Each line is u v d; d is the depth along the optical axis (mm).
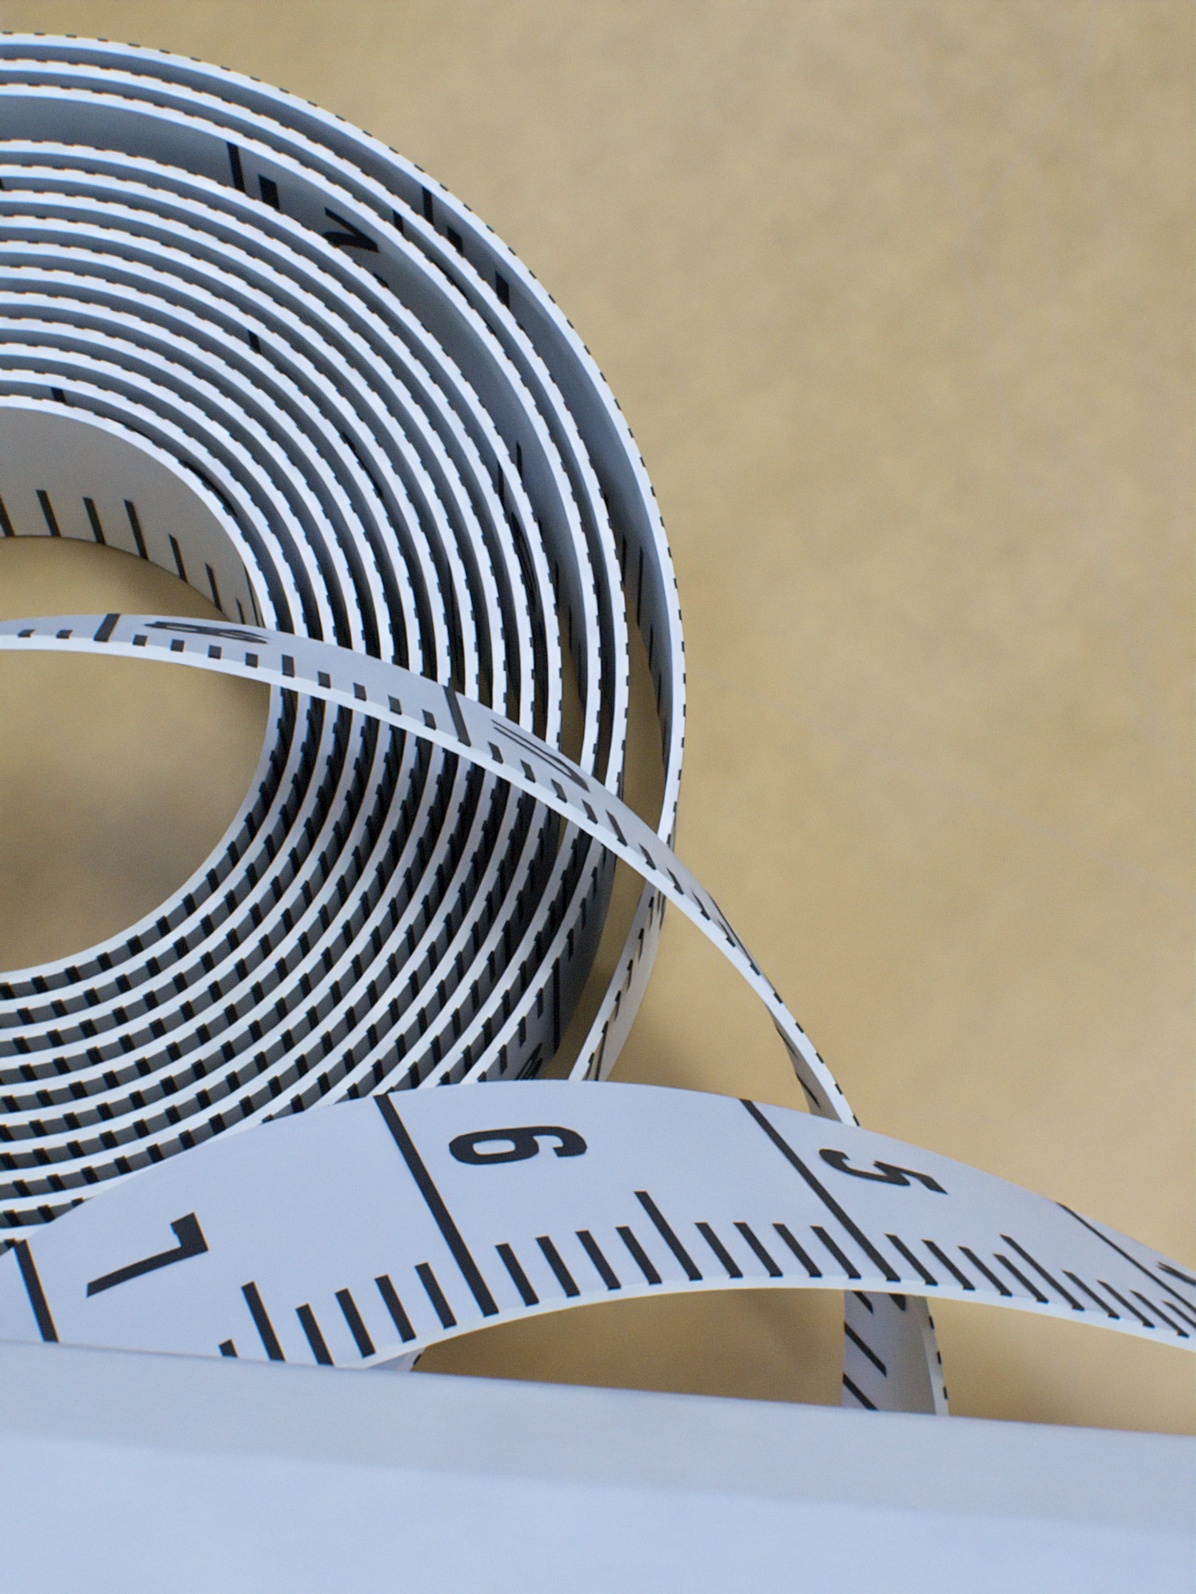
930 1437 76
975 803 141
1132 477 144
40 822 141
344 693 113
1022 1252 108
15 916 140
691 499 144
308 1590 68
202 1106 127
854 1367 128
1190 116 148
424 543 131
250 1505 70
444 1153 108
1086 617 143
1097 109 148
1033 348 146
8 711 142
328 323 133
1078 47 149
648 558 134
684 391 145
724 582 143
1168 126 148
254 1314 103
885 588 143
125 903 140
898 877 141
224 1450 72
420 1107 110
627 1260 102
